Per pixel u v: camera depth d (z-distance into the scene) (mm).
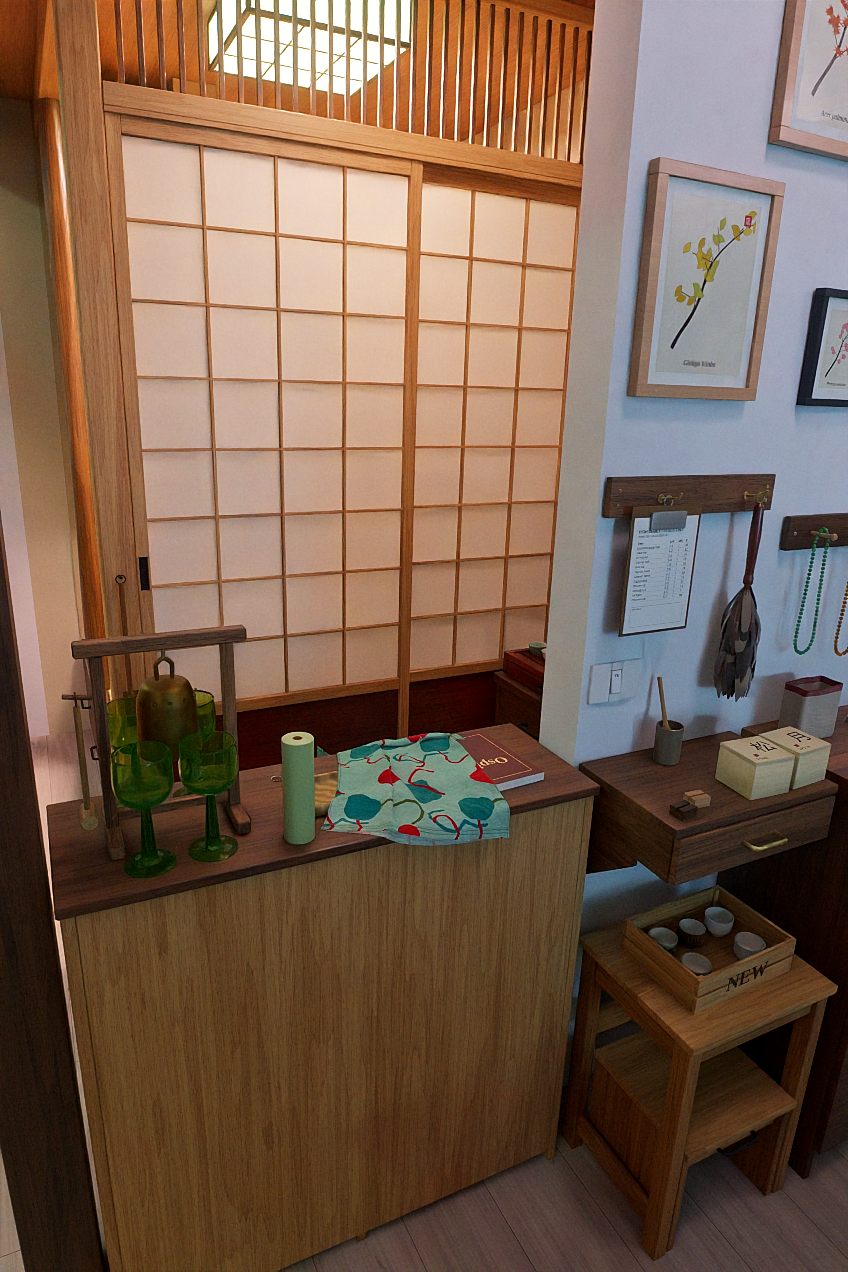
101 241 1799
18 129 3022
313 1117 1392
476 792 1388
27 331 3228
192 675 2215
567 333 2467
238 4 1812
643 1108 1560
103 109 1733
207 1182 1329
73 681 3703
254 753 2354
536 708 2406
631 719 1575
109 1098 1199
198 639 1200
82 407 2894
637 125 1219
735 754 1440
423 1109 1510
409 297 2161
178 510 2073
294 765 1198
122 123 1761
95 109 1721
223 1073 1279
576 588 1473
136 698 1202
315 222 2018
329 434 2192
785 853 1656
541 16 2122
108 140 1758
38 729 3695
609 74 1247
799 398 1522
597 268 1325
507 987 1514
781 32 1284
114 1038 1173
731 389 1420
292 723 2381
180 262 1909
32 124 3026
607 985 1581
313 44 1904
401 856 1312
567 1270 1508
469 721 2715
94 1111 1193
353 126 1964
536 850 1444
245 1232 1400
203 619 2184
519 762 1500
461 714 2692
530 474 2556
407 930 1363
